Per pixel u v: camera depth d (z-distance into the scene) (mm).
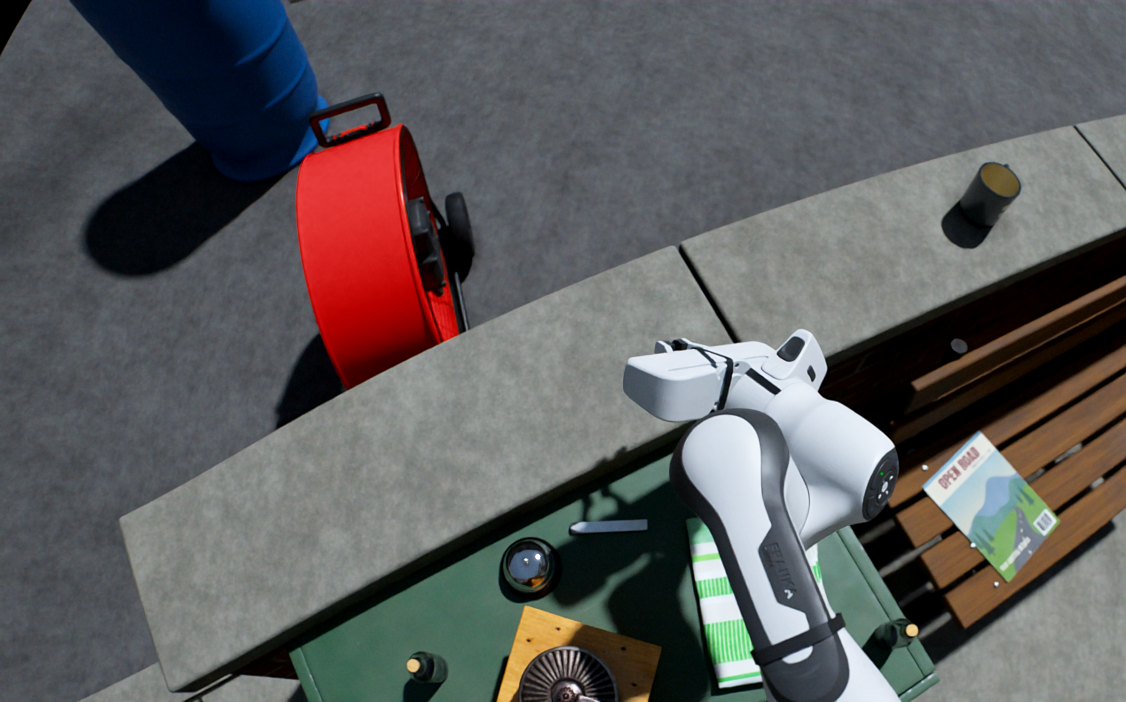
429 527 818
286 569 748
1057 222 1243
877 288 1089
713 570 943
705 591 927
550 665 704
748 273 1042
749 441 553
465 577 866
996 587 1495
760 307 1028
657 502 962
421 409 861
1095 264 1603
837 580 988
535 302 948
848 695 490
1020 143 1296
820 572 986
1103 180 1327
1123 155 1381
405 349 1259
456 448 858
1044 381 1701
